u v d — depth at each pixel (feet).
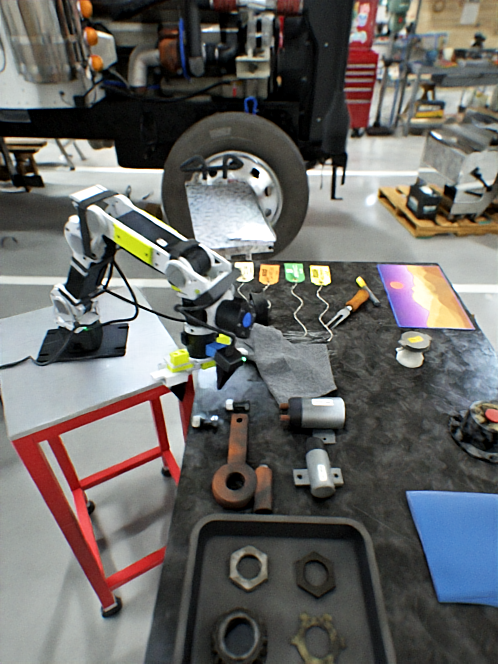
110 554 5.459
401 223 13.450
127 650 4.680
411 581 2.179
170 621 2.038
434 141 13.132
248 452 2.780
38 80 8.047
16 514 5.883
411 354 3.376
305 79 10.147
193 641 1.957
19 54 7.790
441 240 12.530
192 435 2.887
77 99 9.209
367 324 3.879
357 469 2.684
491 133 12.165
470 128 13.050
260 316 3.745
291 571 2.201
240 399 3.147
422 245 12.280
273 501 2.511
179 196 9.495
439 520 2.383
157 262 2.377
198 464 2.708
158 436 5.664
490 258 11.659
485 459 2.728
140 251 2.376
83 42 8.285
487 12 20.416
